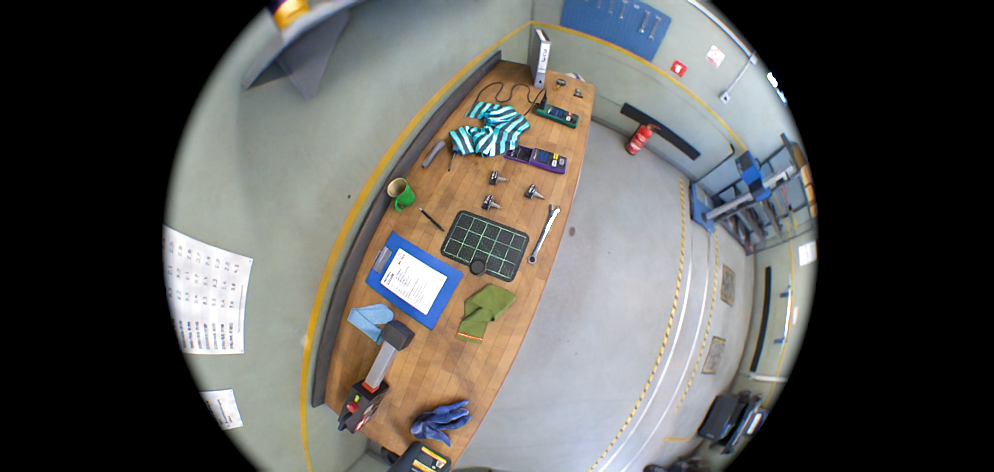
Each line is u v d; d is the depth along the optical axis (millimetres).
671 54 663
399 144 664
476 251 680
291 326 390
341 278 590
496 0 541
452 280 658
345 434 699
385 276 665
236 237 184
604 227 1624
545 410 1247
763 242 960
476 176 756
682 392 1107
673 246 1552
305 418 379
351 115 399
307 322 465
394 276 665
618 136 1903
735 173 1083
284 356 346
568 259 1565
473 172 761
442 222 713
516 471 1040
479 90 906
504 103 868
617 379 1274
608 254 1563
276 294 329
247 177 181
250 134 147
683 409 1020
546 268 662
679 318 1361
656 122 1448
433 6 338
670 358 1256
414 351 601
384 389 523
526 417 1237
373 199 661
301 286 427
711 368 1104
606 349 1360
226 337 128
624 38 815
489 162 771
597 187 1724
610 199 1691
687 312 1365
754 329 947
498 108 854
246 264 221
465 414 523
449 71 682
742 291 1303
